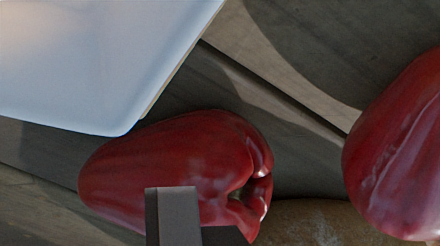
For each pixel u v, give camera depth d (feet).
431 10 0.772
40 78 0.637
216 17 0.761
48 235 1.290
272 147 1.043
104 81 0.664
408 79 0.790
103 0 0.617
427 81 0.764
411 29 0.803
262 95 0.915
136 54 0.606
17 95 0.628
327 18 0.777
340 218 1.135
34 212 1.192
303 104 0.943
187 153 0.829
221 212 0.847
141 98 0.630
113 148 0.904
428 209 0.839
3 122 0.917
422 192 0.825
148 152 0.855
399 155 0.811
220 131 0.853
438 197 0.830
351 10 0.766
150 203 0.277
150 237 0.265
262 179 0.941
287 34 0.799
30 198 1.140
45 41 0.635
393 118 0.807
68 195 1.144
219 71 0.857
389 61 0.860
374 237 1.161
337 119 0.981
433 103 0.765
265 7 0.752
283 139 1.024
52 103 0.647
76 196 1.154
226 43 0.807
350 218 1.144
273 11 0.759
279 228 1.099
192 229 0.271
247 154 0.864
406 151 0.805
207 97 0.909
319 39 0.812
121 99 0.650
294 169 1.112
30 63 0.630
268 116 0.963
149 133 0.881
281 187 1.168
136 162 0.864
